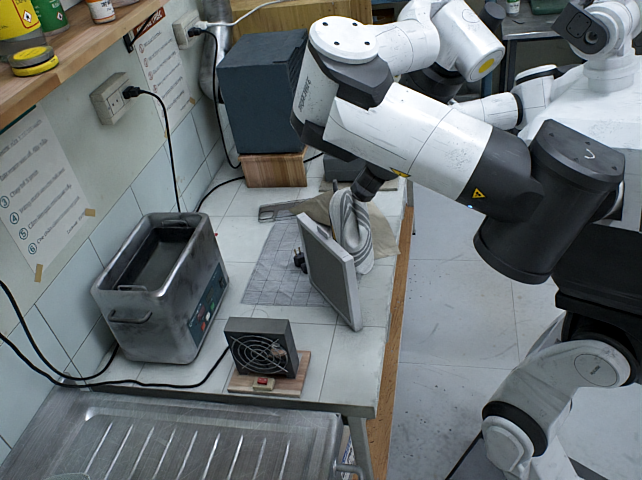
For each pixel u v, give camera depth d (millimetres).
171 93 1518
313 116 641
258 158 1619
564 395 972
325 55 581
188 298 1133
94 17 968
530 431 1105
